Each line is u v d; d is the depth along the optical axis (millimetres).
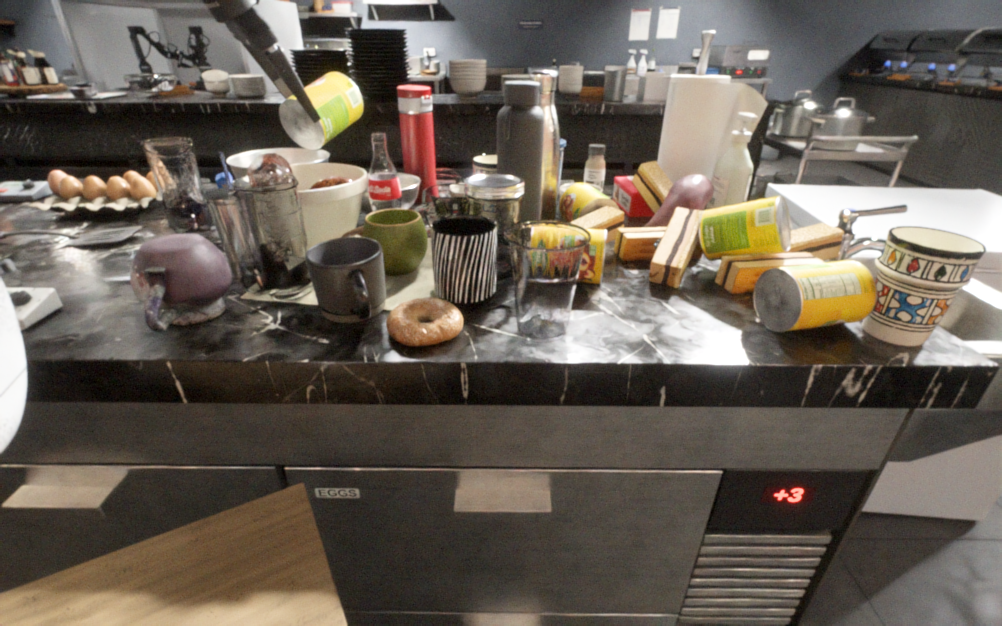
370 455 657
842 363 542
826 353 559
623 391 559
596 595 801
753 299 626
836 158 2202
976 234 1197
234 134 2355
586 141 2357
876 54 5748
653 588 791
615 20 5719
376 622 843
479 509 658
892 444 640
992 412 751
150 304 543
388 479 678
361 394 564
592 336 590
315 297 675
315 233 765
